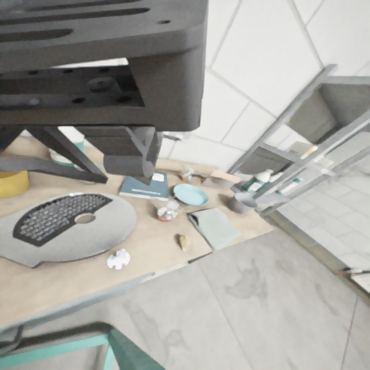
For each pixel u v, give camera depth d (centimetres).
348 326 114.0
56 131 9.3
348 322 117.2
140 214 35.4
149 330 71.1
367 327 119.7
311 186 97.8
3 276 18.0
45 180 33.6
